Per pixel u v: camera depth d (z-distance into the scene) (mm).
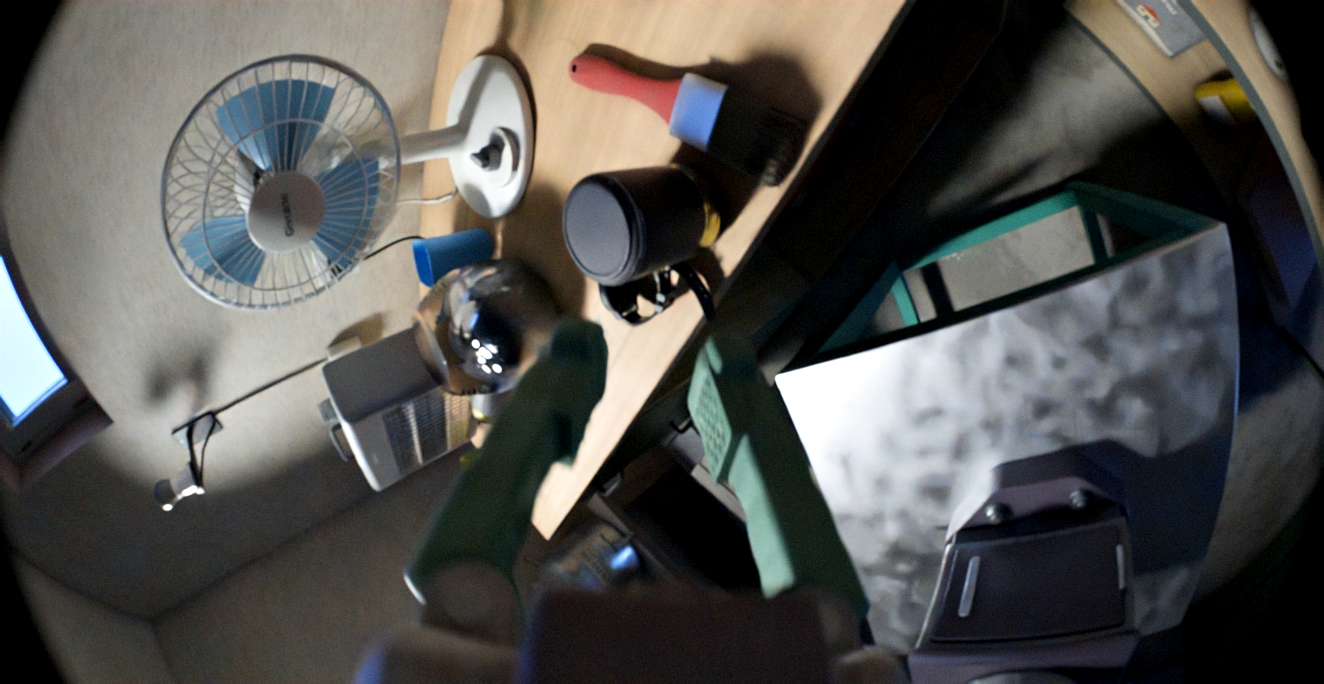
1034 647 164
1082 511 241
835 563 79
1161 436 192
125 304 271
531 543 1434
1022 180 701
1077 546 208
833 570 77
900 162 815
